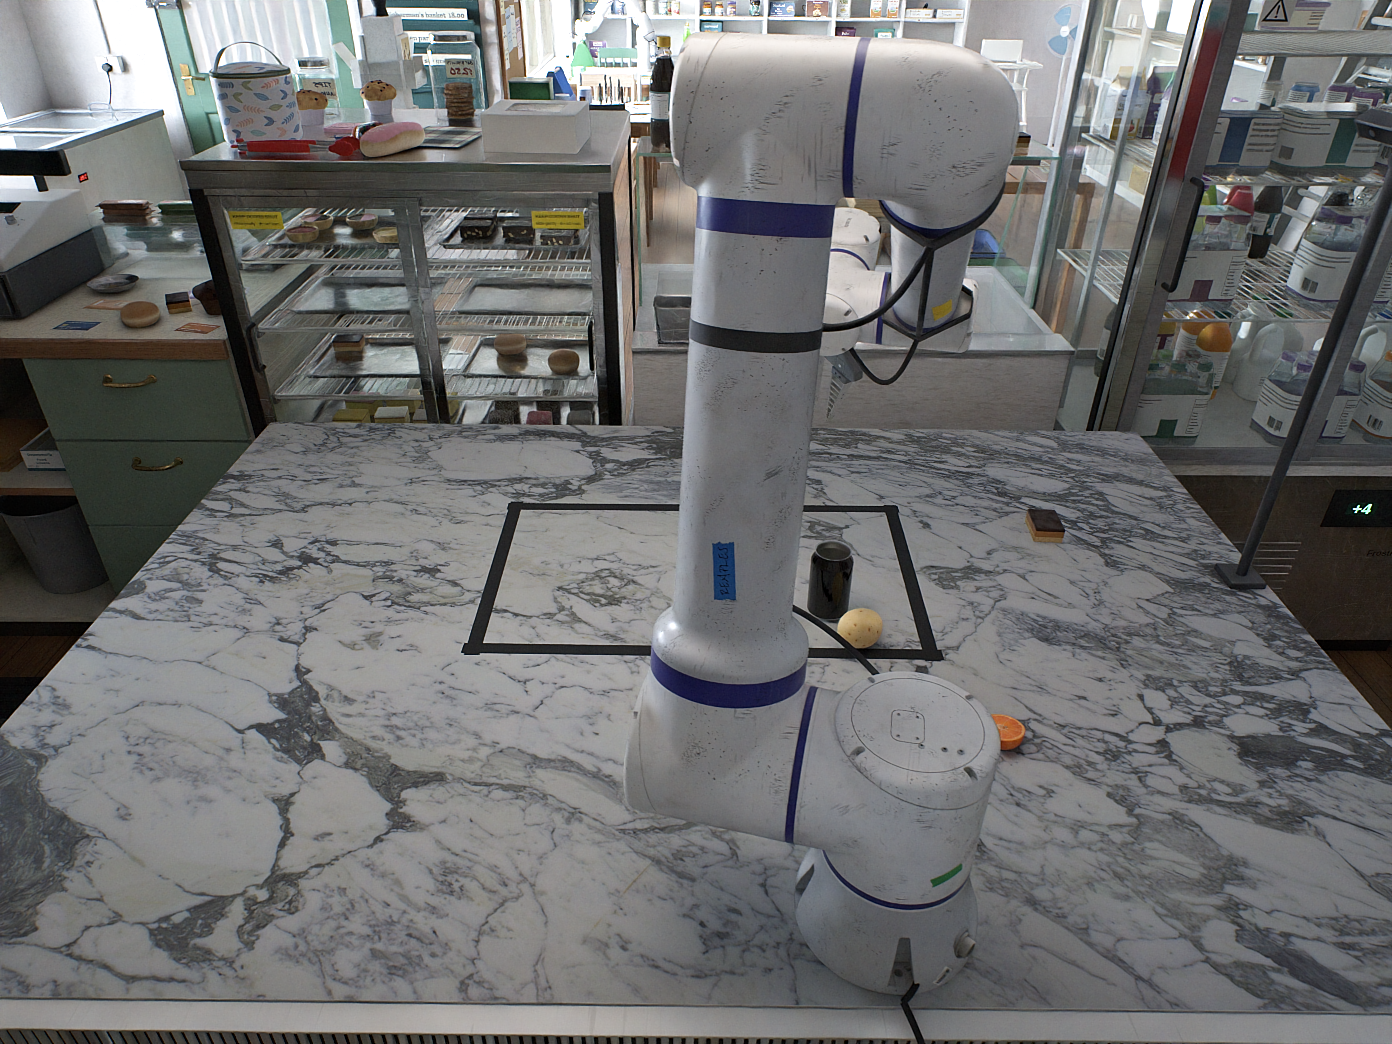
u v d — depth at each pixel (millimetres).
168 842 1113
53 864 1086
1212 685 1364
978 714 908
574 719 1293
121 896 1051
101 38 4828
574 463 1911
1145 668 1394
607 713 1303
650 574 1585
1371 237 1278
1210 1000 961
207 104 5015
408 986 965
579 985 968
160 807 1157
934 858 884
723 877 1080
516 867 1089
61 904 1042
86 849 1104
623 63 8541
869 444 1994
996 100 695
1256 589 1566
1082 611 1510
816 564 1436
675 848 1113
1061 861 1103
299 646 1418
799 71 710
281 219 1967
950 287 1060
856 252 1337
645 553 1638
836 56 709
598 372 2173
